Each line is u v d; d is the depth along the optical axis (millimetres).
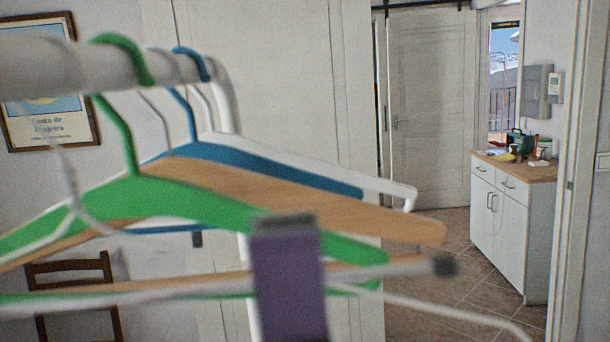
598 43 1537
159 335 1937
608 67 1571
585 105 1598
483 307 2561
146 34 1397
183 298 124
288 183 301
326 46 1480
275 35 1450
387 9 3972
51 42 158
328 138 1566
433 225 313
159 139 1686
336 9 1456
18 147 1695
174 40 1412
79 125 1666
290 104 1517
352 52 1495
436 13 3975
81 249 1827
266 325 124
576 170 1669
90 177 1737
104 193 237
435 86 4011
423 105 4058
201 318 1690
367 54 1503
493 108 8766
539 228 2405
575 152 1660
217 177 294
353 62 1504
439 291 2783
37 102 1645
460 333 2336
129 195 236
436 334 2346
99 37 214
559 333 1883
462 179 4267
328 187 357
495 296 2667
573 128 1651
